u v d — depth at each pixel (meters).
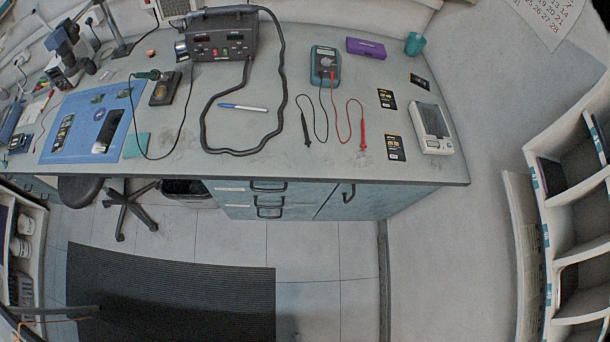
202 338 1.024
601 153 0.104
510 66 0.395
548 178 0.238
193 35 0.565
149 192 1.289
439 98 0.729
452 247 0.685
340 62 0.730
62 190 0.685
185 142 0.572
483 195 0.557
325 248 1.275
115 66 0.668
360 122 0.641
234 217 1.153
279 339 1.071
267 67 0.690
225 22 0.578
